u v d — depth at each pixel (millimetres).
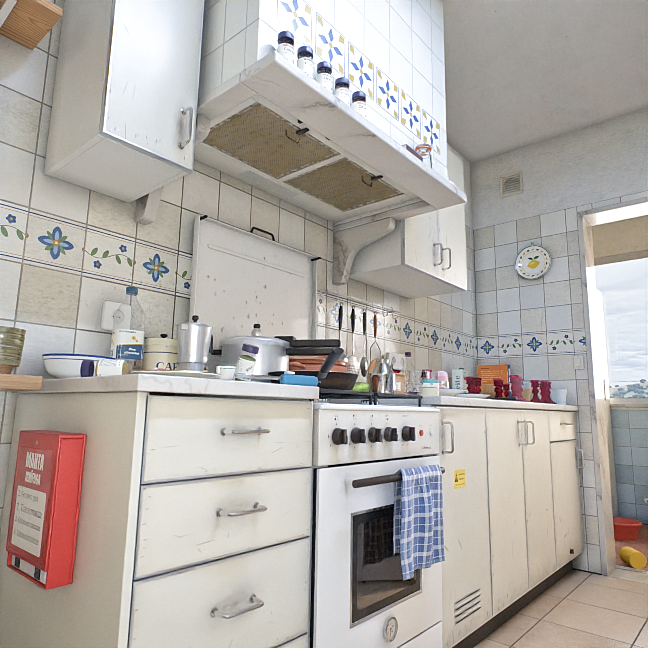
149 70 1240
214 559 959
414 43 1882
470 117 3033
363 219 2175
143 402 880
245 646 995
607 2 2171
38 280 1315
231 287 1766
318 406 1212
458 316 3188
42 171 1348
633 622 2099
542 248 3147
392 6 1780
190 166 1307
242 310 1792
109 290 1458
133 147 1199
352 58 1552
